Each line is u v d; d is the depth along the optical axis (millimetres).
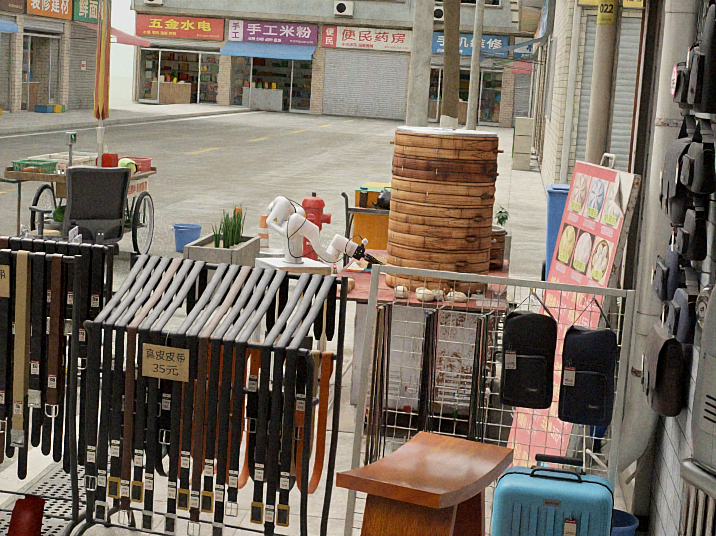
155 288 4798
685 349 4309
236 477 4387
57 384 4613
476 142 6473
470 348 6437
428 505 3217
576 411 4176
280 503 4346
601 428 6491
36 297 4542
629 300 4264
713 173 3745
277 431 4322
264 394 4323
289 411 4301
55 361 4558
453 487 3322
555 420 4924
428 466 3510
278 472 4499
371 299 4483
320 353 4611
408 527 3391
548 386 4219
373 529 3432
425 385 4269
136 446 4497
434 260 6518
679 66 4507
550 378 4217
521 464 5229
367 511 3445
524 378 4211
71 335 4846
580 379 4166
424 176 6488
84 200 9195
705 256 3821
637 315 4671
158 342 4428
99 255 4802
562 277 5199
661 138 4557
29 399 4593
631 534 4757
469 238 6516
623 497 5755
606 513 3955
